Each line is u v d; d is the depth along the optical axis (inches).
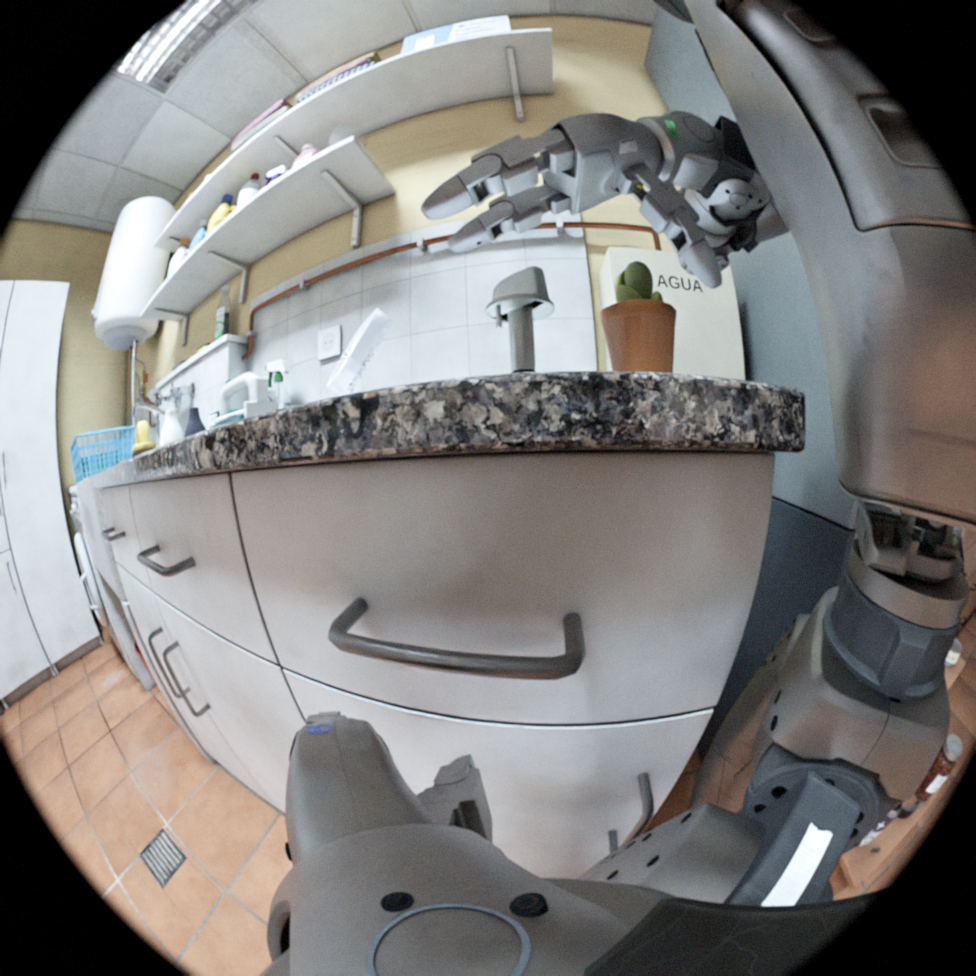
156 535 9.15
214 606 8.62
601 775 6.85
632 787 6.83
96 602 19.30
